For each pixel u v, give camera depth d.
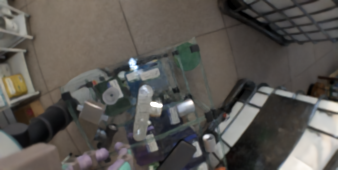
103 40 1.264
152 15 1.313
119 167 0.082
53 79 1.217
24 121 1.122
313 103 0.675
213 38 1.458
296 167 0.571
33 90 1.089
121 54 1.313
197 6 1.379
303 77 1.858
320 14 0.746
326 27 0.837
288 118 0.799
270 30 1.404
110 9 1.233
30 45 1.114
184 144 0.386
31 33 1.098
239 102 1.379
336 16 0.702
